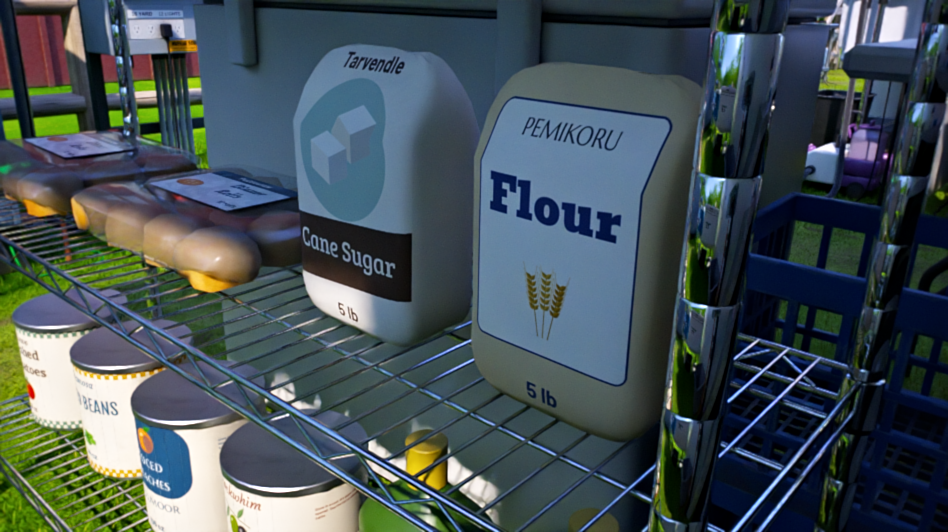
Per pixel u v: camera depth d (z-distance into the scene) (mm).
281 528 776
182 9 2556
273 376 1433
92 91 2597
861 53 1029
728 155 268
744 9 252
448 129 555
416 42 982
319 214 620
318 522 785
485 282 516
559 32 836
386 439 1239
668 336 455
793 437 820
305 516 776
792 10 965
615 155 430
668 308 445
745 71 258
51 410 1153
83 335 1127
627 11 779
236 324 1479
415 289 577
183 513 915
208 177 885
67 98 3061
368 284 597
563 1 823
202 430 881
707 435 307
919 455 927
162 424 873
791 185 1125
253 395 933
